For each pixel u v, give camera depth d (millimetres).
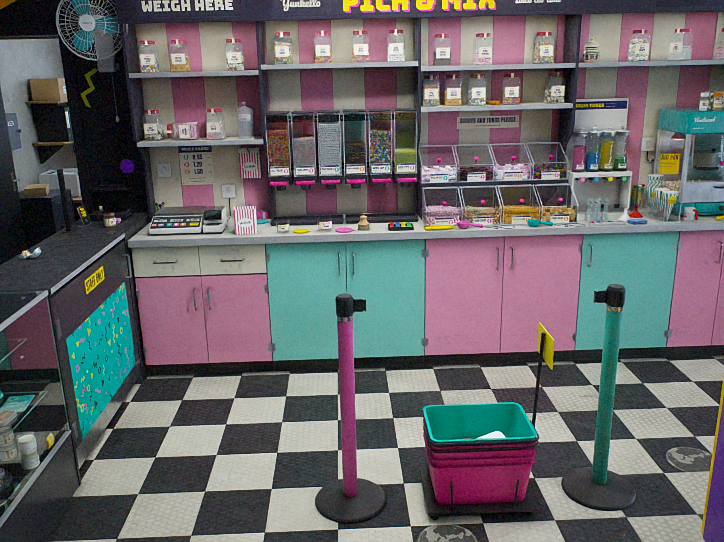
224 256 3929
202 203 4385
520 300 4073
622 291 2676
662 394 3814
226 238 3859
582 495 2899
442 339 4128
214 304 4011
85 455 3165
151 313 4013
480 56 4020
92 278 3326
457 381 4031
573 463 3173
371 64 3941
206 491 3025
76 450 3062
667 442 3330
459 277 4017
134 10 3785
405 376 4113
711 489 2478
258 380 4105
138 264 3924
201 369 4204
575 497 2897
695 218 3958
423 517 2815
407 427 3526
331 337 4099
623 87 4267
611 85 4261
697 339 4189
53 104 6264
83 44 3906
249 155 4264
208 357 4113
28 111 6207
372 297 4034
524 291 4057
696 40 4200
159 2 3777
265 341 4091
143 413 3737
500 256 3988
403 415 3649
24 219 5681
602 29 4162
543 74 4227
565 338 4155
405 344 4129
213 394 3939
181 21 3810
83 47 3912
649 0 3867
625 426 3486
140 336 4063
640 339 4175
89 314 3273
